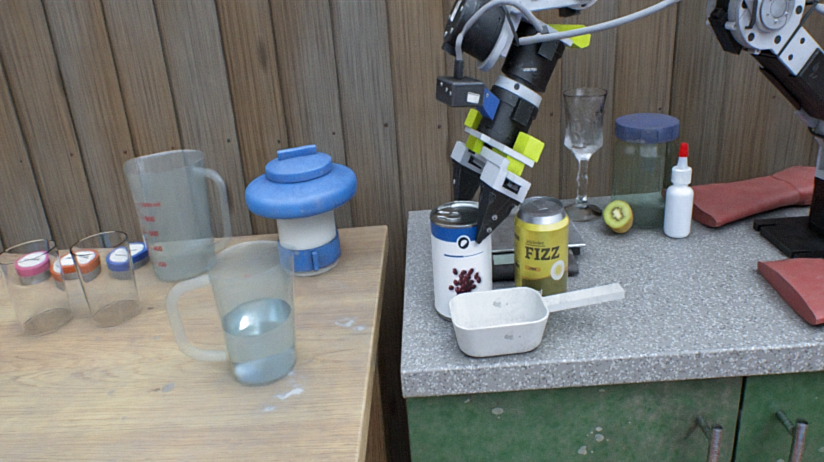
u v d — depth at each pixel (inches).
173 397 26.41
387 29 41.44
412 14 41.17
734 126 43.52
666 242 34.04
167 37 41.95
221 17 41.47
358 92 43.02
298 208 32.69
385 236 40.38
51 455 23.72
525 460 28.05
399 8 41.10
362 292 33.54
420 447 27.88
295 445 23.07
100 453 23.59
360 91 42.98
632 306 28.33
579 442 27.67
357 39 41.78
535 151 25.26
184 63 42.49
